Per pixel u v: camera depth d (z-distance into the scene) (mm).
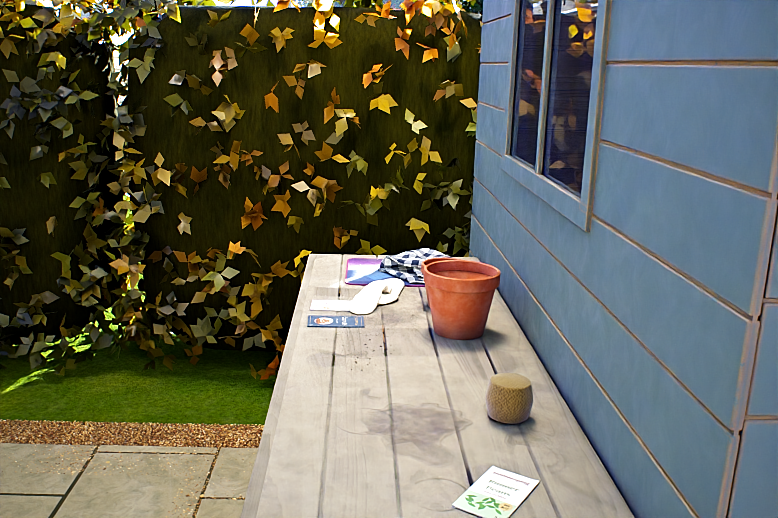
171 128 3293
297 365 1458
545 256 1532
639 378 1011
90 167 3282
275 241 3415
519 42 1865
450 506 1004
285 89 3250
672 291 908
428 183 3365
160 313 3391
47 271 3442
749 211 731
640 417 1003
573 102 2436
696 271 846
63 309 3514
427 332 1663
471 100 3187
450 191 3239
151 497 2567
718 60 801
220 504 2541
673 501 888
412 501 1014
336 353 1525
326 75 3237
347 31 3226
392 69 3243
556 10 2361
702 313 827
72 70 3266
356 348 1556
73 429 3026
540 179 1545
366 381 1395
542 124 1557
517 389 1223
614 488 1059
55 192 3352
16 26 3190
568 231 1364
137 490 2605
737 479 773
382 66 3239
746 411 756
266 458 1111
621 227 1092
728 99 777
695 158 853
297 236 3405
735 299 756
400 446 1160
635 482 1011
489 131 2207
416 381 1403
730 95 773
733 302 760
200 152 3309
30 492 2561
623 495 1054
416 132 3100
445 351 1556
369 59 3230
